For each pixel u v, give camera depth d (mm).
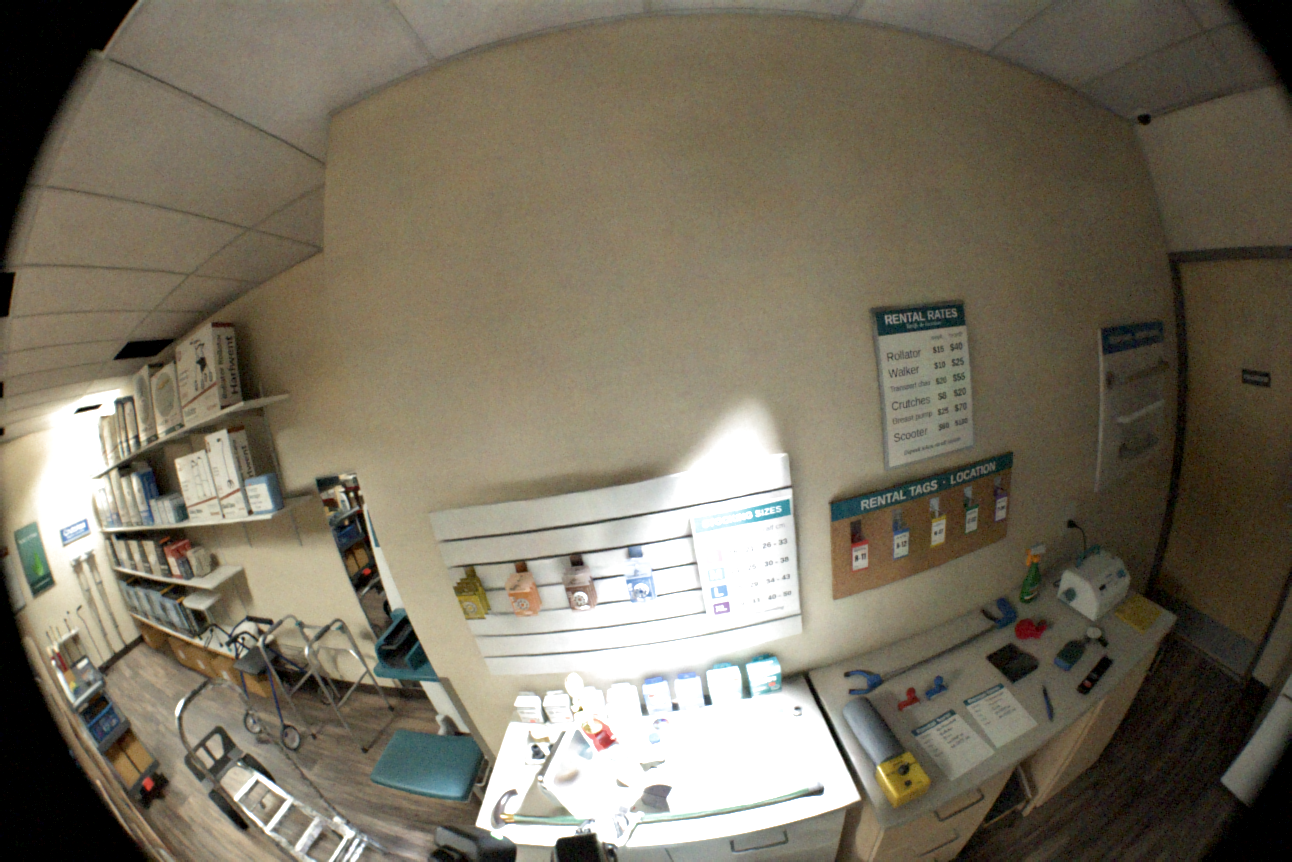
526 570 999
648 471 1004
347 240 864
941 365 1003
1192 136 564
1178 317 1059
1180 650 901
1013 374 1037
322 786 1163
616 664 1058
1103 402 1067
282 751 771
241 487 1497
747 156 910
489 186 880
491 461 977
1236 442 755
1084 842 434
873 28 856
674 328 961
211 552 1868
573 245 918
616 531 1000
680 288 948
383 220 867
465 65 813
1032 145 933
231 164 683
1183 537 1110
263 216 1088
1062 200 967
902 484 1046
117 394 1547
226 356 1472
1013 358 1030
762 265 952
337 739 1578
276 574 1931
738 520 1009
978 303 999
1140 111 758
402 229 876
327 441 1847
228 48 289
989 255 981
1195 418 1053
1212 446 932
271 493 1534
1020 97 903
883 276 972
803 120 901
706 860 675
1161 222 1006
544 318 938
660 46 847
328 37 490
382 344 915
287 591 1953
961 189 948
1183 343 1073
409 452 959
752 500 1010
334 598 1978
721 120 892
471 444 967
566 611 1024
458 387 946
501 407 960
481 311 925
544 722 1038
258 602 1951
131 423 1314
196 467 1437
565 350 952
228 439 1445
